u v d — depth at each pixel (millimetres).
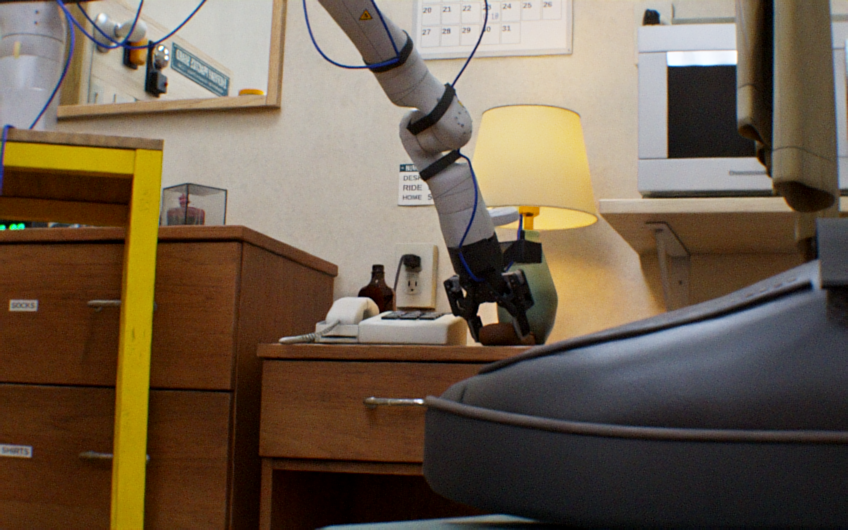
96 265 2344
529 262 2243
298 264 2516
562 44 2643
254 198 2779
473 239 2151
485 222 2158
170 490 2250
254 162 2790
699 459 378
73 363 2331
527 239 2421
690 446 379
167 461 2259
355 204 2719
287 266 2468
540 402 403
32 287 2374
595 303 2563
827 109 1242
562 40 2644
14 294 2382
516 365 421
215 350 2262
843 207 2071
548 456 394
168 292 2299
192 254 2297
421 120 2100
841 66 2114
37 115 1983
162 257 2311
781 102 1201
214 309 2272
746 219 2167
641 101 2196
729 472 375
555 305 2401
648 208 2155
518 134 2376
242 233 2272
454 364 2154
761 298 398
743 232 2281
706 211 2130
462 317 2249
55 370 2339
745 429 379
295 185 2759
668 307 2364
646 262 2548
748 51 1260
